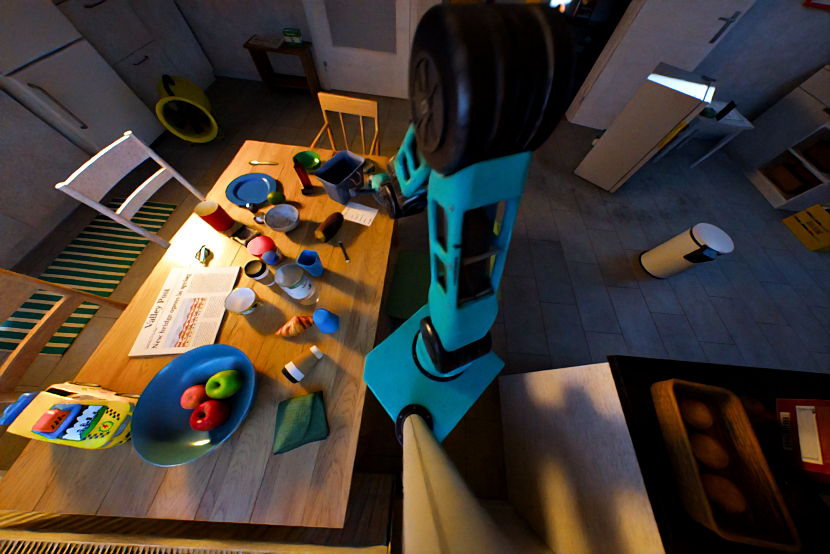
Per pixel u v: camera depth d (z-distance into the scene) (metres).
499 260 0.281
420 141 0.196
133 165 1.028
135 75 1.965
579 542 0.704
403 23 2.287
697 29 2.069
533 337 1.576
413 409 0.535
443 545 0.088
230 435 0.580
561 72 0.146
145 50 2.016
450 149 0.160
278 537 0.577
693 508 0.477
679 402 0.581
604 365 0.677
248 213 0.967
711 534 0.483
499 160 0.178
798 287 1.982
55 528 0.548
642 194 2.398
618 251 2.004
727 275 1.979
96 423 0.544
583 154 2.650
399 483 1.160
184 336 0.716
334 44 2.477
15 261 1.504
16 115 1.428
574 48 0.145
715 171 2.711
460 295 0.307
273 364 0.707
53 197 1.603
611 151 2.120
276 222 0.934
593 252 1.975
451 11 0.126
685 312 1.770
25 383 1.225
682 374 0.638
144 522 0.597
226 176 1.054
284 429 0.592
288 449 0.607
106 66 1.725
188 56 2.371
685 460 0.503
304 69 2.443
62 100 1.535
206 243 0.884
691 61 2.236
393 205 0.433
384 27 2.333
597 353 1.560
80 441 0.527
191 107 1.984
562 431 0.824
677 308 1.781
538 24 0.136
